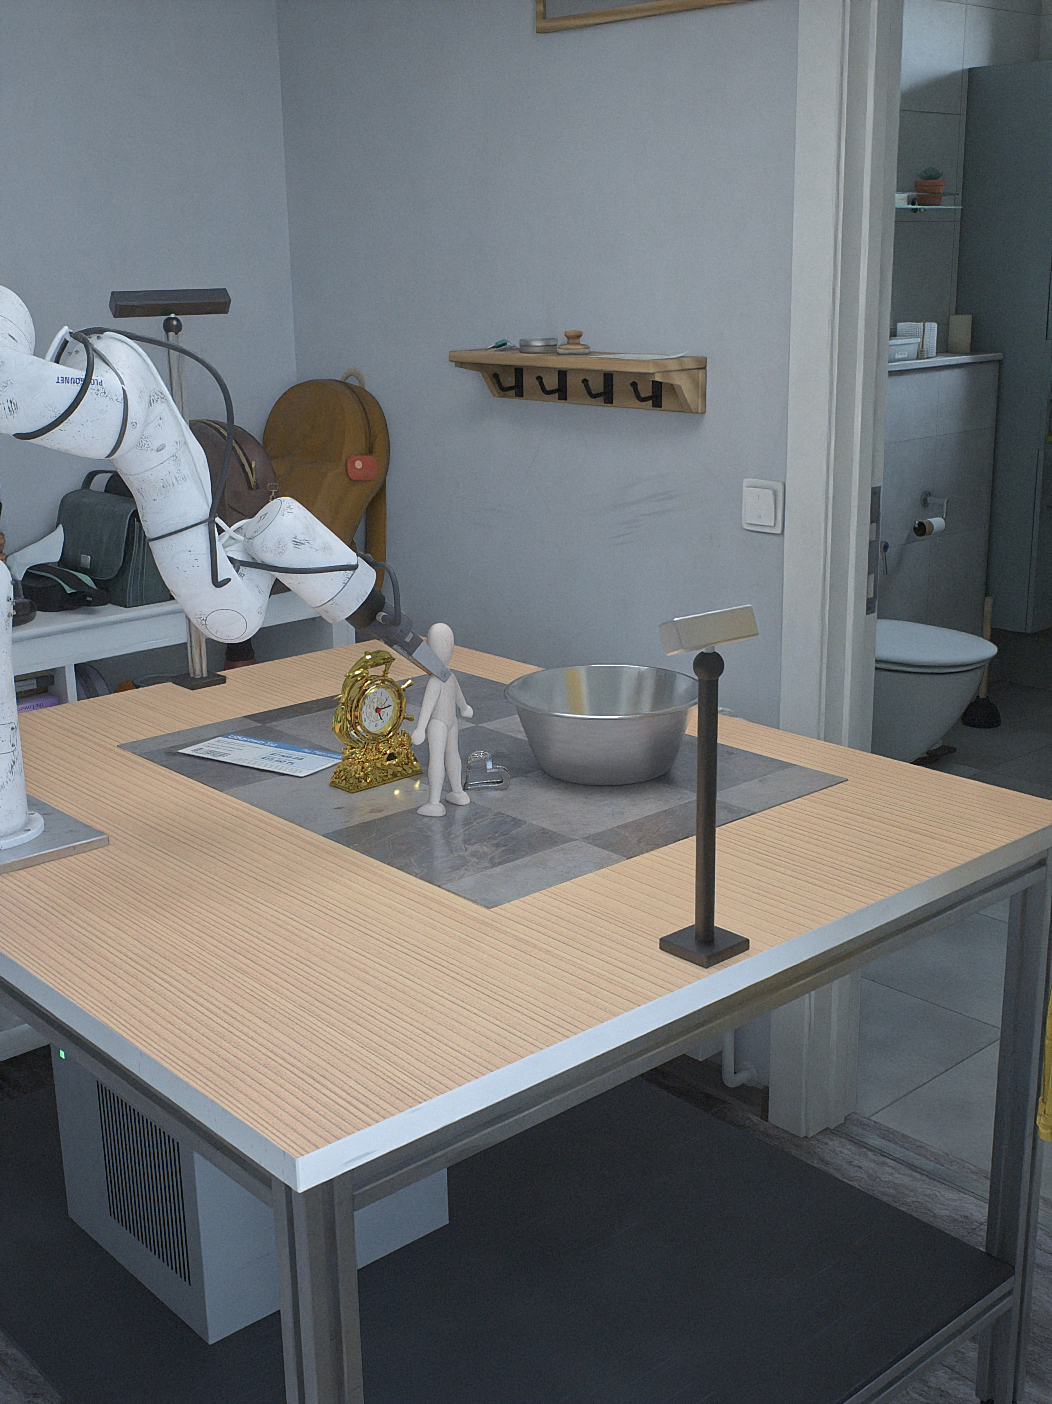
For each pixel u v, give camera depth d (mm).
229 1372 1807
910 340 4526
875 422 2444
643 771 1930
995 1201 1973
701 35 2418
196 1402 1760
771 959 1492
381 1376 1796
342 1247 1216
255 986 1429
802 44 2274
